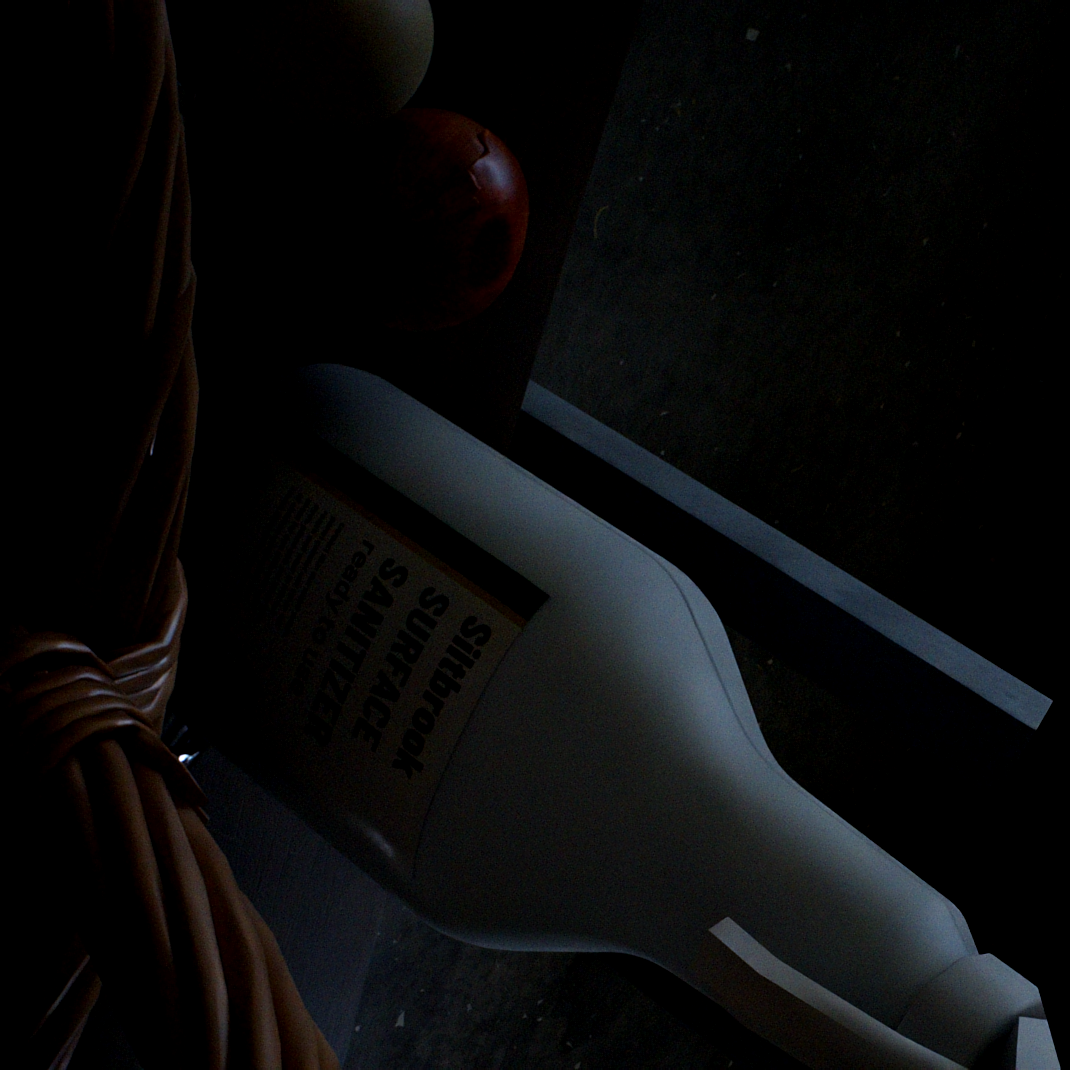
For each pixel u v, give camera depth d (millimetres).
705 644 531
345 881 689
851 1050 449
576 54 594
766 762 520
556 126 602
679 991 744
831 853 498
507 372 635
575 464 1071
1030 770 108
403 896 537
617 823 512
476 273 540
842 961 484
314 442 553
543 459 1082
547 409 1095
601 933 522
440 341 611
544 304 632
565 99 599
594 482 1066
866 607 1004
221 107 521
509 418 645
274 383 568
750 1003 454
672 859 508
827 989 484
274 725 548
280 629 546
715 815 506
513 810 516
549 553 524
